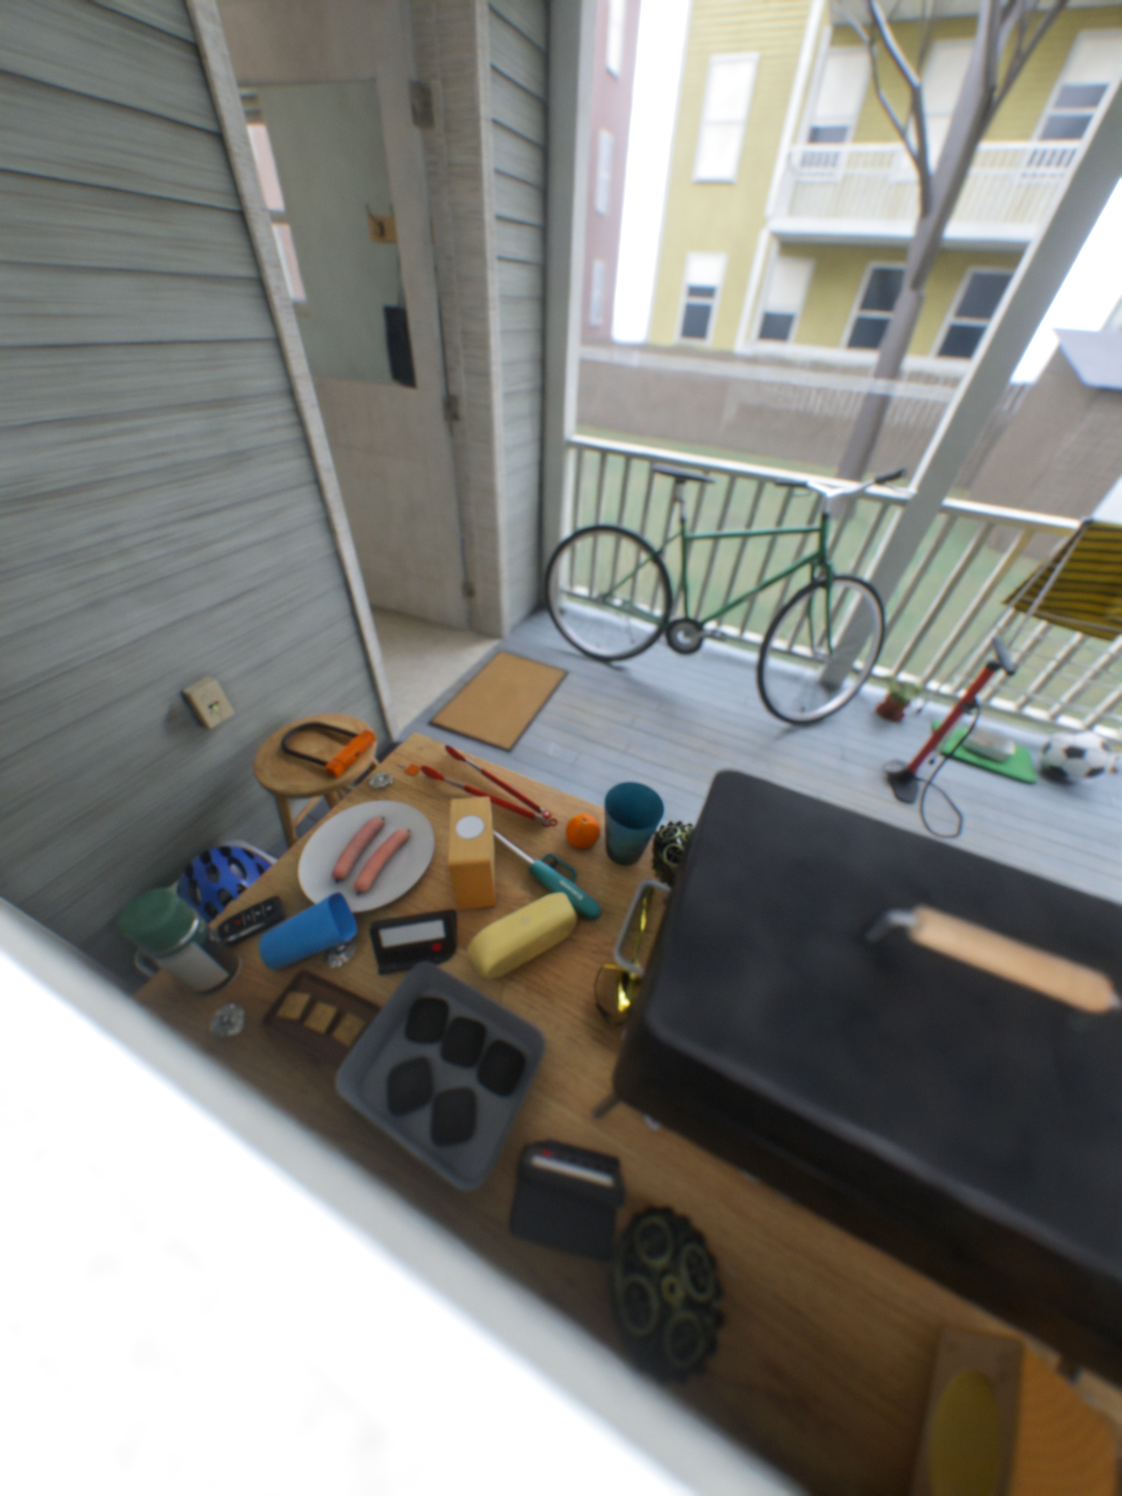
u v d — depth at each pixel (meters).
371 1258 0.197
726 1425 0.391
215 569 1.169
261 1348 0.179
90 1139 0.219
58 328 0.811
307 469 1.299
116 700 1.068
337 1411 0.170
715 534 2.018
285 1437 0.165
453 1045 0.550
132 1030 0.250
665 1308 0.386
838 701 2.254
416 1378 0.176
